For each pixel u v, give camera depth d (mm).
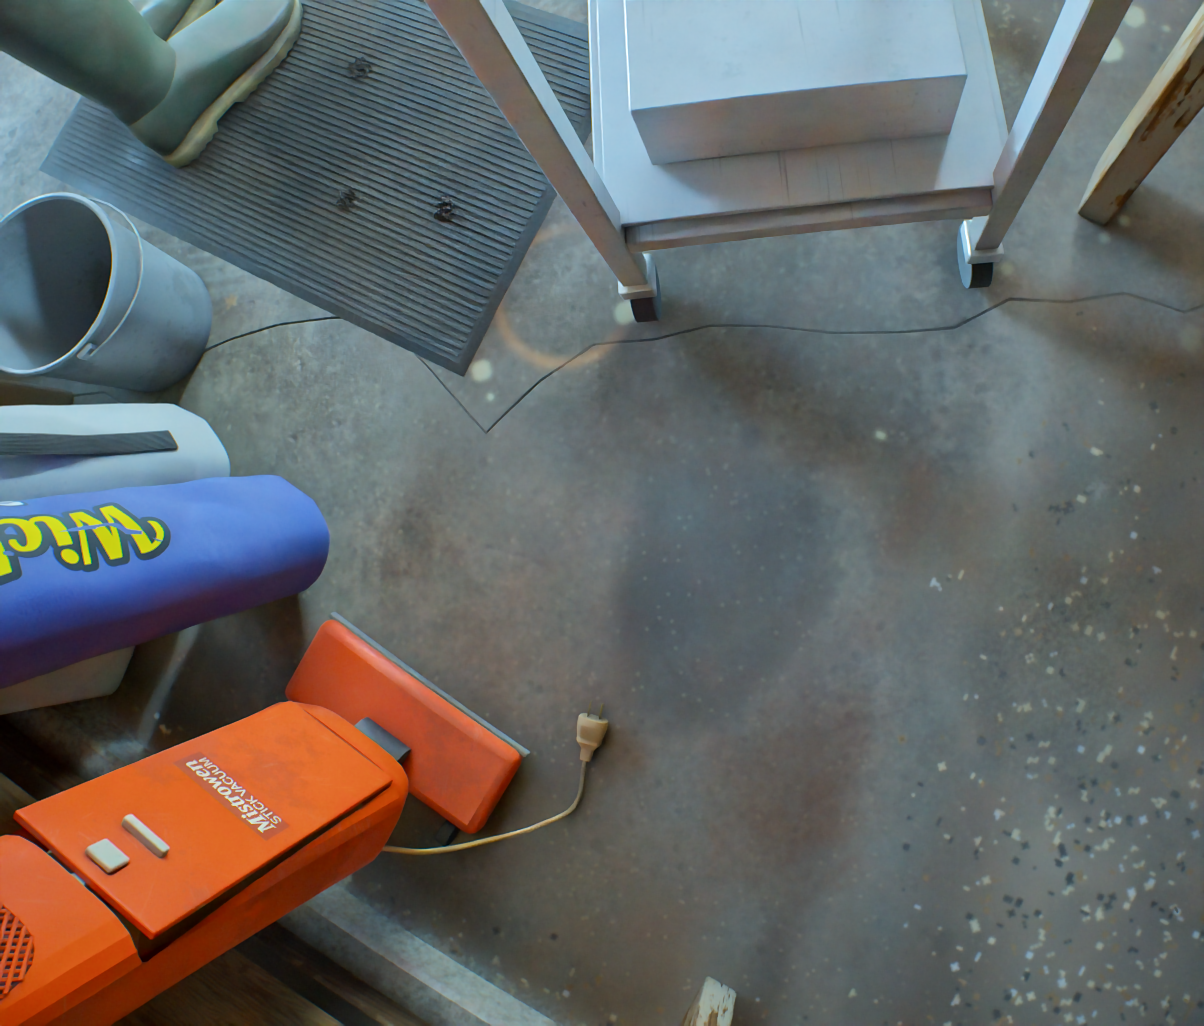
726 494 941
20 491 684
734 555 929
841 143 761
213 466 918
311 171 1049
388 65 1066
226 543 763
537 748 910
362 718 891
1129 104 980
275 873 595
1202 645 871
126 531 666
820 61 671
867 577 914
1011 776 866
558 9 1063
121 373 922
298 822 636
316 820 650
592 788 898
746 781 887
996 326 948
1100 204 916
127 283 864
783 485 937
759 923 860
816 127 729
